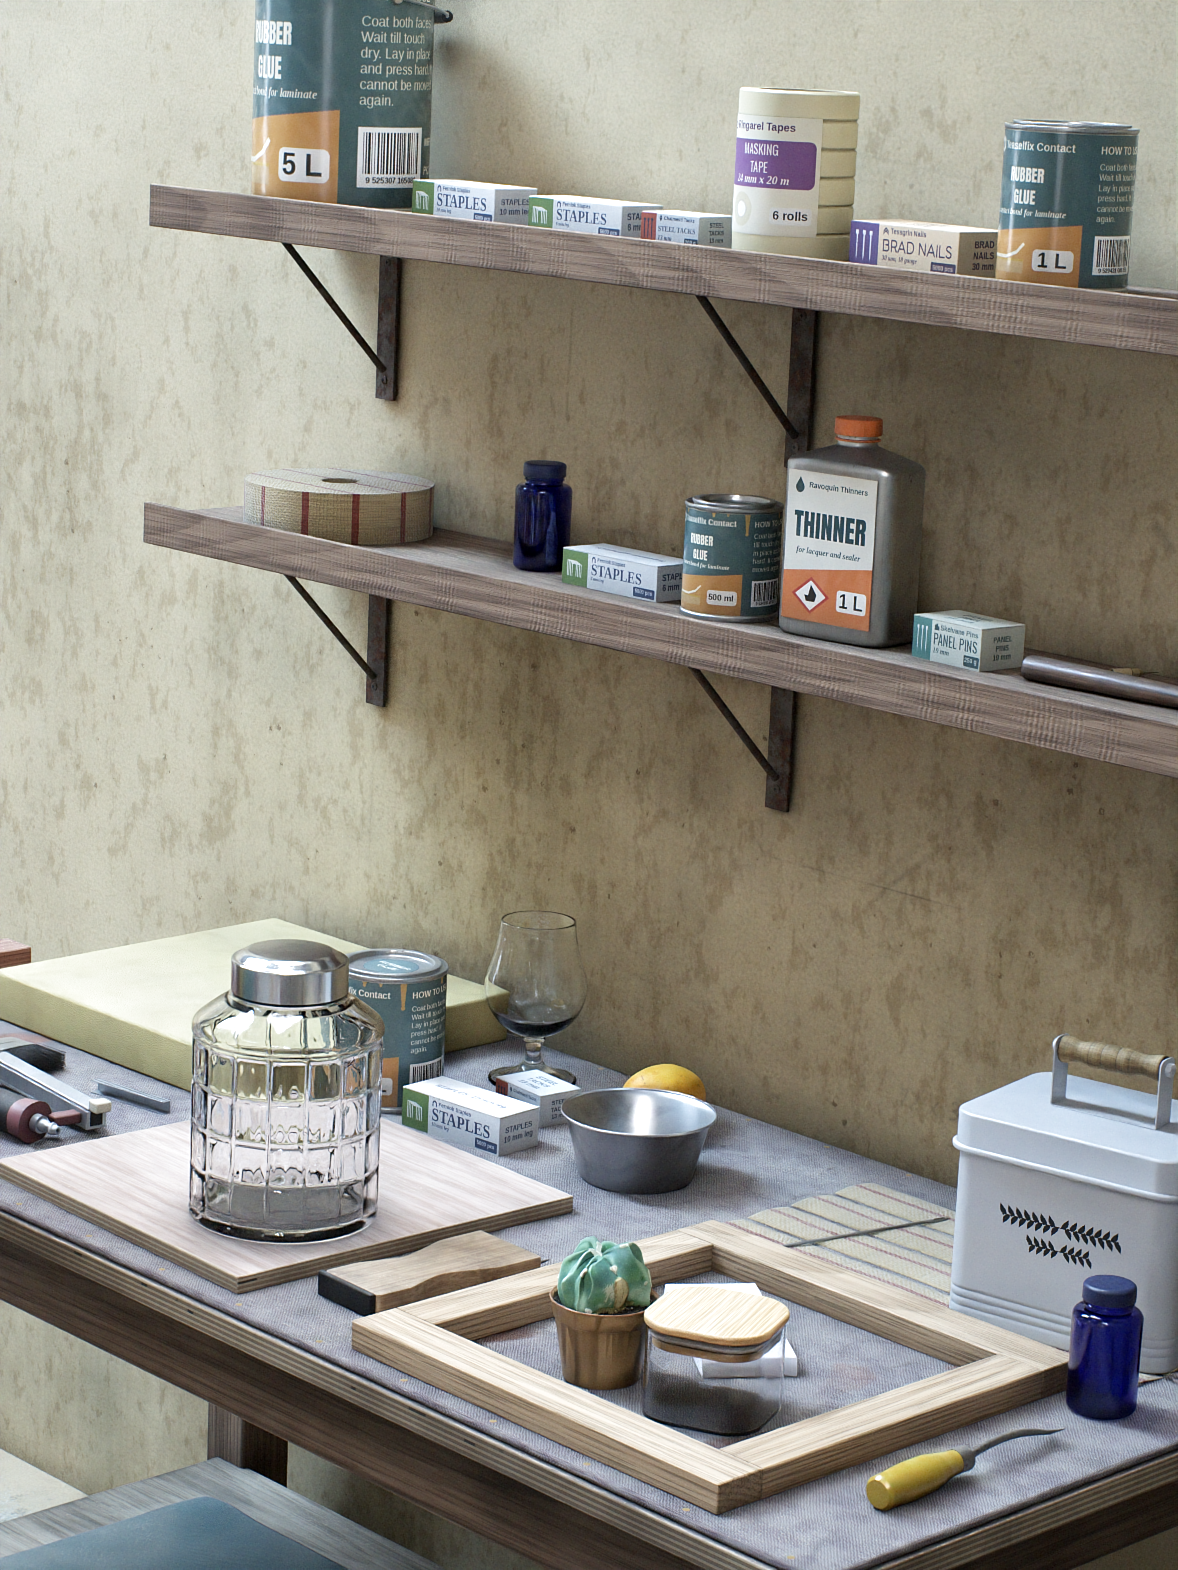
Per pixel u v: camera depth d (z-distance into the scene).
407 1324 2.832
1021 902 3.217
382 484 3.642
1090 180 2.885
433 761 3.773
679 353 3.446
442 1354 2.773
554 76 3.527
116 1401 4.326
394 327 3.728
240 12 3.862
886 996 3.347
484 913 3.742
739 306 3.383
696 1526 2.549
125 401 4.088
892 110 3.220
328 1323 2.893
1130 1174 2.836
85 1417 4.377
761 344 3.368
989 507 3.192
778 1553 2.503
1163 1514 2.855
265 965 3.009
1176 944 3.097
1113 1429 2.749
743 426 3.397
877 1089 3.369
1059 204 2.889
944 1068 3.305
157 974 3.690
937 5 3.169
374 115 3.499
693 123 3.399
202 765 4.061
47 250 4.162
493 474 3.656
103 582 4.157
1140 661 3.090
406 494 3.591
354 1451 2.897
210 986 3.655
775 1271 2.996
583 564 3.380
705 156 3.392
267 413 3.906
